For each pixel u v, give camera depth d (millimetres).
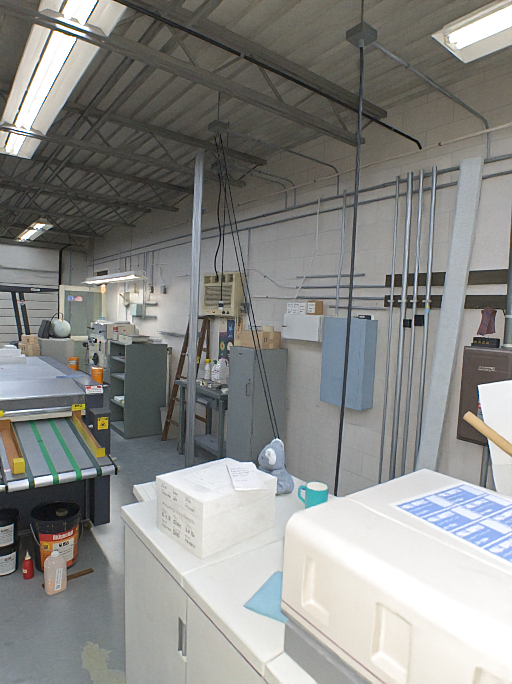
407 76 2763
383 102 3115
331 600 753
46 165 4529
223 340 5072
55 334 7296
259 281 4510
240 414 3998
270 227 4357
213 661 1004
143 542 1305
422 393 2923
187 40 2429
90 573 2626
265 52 2481
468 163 2614
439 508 904
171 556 1177
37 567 2616
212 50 2523
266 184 4405
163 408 5711
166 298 6331
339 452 1944
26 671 1839
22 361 3941
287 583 850
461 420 2583
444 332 2764
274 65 2602
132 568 1432
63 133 3838
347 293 3546
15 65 2769
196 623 1070
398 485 1030
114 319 8209
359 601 701
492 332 2541
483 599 599
